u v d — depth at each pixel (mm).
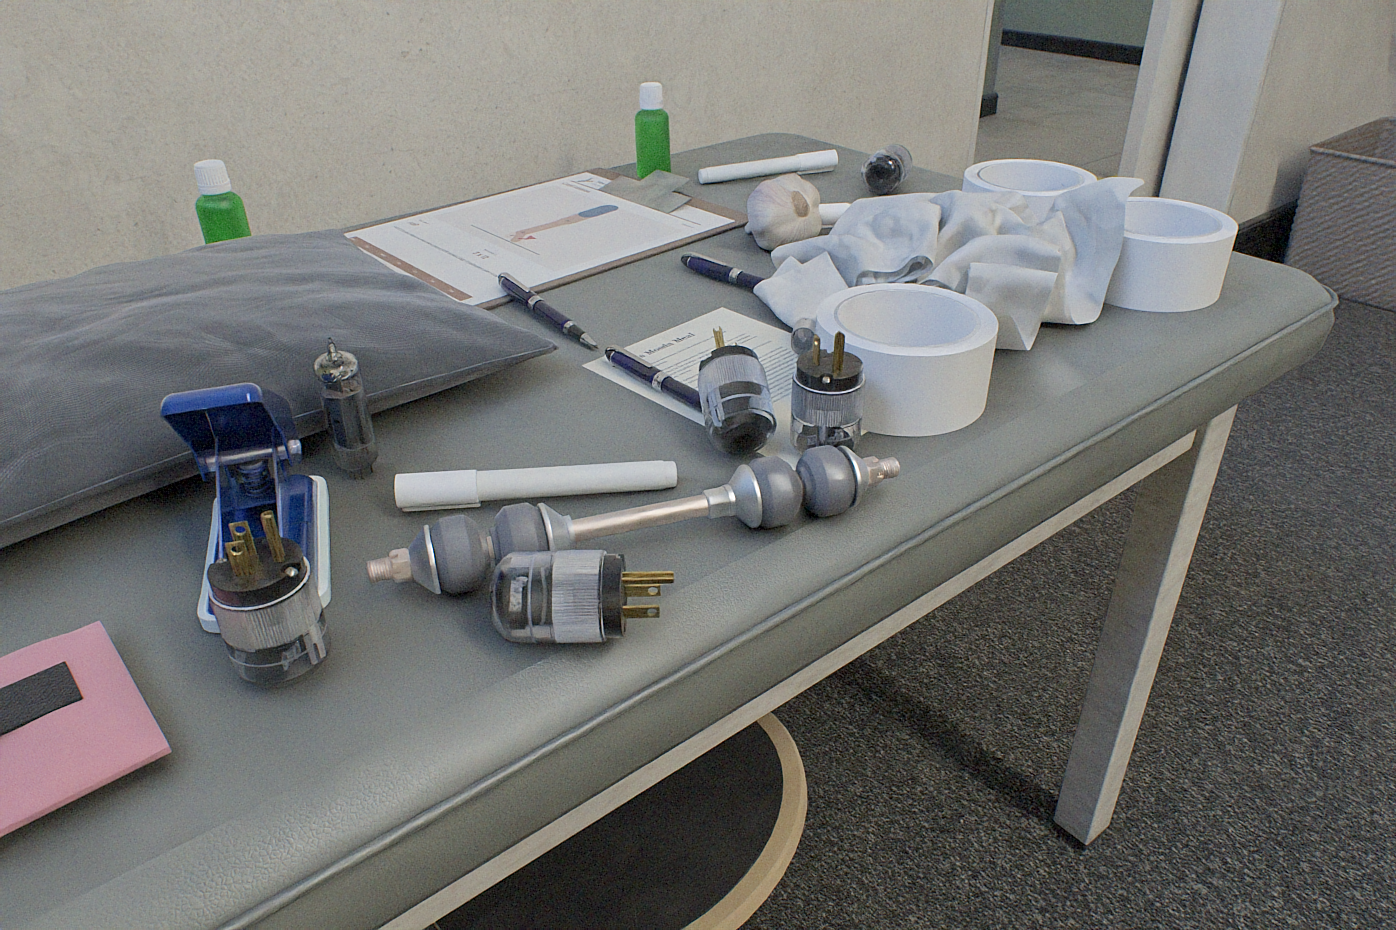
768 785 944
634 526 450
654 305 706
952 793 1064
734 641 430
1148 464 715
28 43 755
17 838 333
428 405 586
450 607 430
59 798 332
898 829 1027
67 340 513
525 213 876
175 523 488
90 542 476
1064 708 1164
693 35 1118
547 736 386
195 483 518
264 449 456
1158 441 624
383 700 384
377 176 961
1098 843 1008
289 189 916
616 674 404
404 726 372
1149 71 2054
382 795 353
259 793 347
